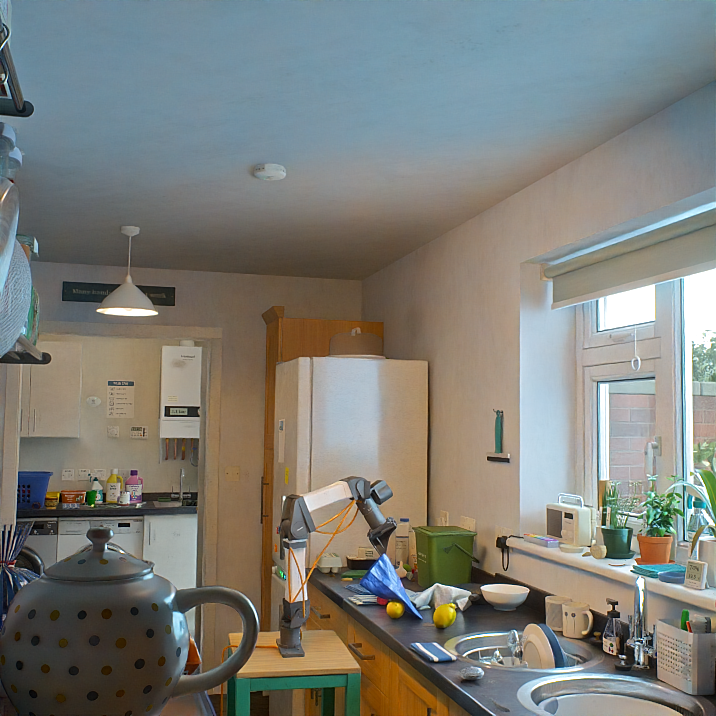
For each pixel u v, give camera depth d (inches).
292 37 78.72
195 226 155.27
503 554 128.49
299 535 107.22
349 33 77.77
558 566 114.48
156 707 24.74
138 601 24.24
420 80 88.17
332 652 106.33
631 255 108.65
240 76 87.74
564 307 124.61
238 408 201.47
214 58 83.48
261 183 126.84
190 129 103.83
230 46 80.78
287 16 74.67
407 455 159.00
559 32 77.03
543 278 128.11
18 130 104.99
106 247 175.09
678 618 90.07
